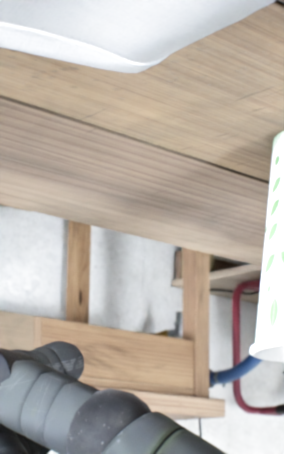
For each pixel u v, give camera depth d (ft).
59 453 0.785
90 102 1.557
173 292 9.737
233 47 1.357
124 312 9.258
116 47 0.854
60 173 1.903
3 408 0.796
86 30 0.837
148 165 1.851
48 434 0.776
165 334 8.826
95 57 0.886
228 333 10.164
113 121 1.635
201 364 7.420
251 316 10.451
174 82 1.477
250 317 10.438
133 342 7.024
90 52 0.880
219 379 8.254
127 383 6.916
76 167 1.867
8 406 0.793
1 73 1.450
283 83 1.473
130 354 6.984
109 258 9.255
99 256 9.176
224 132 1.678
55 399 0.780
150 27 0.781
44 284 8.687
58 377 0.795
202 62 1.407
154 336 7.171
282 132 1.663
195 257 7.597
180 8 0.723
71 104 1.565
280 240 1.594
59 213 2.172
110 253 9.274
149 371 7.076
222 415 7.331
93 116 1.614
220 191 2.002
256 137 1.698
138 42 0.823
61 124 1.651
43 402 0.780
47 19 0.829
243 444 10.021
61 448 0.775
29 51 0.876
